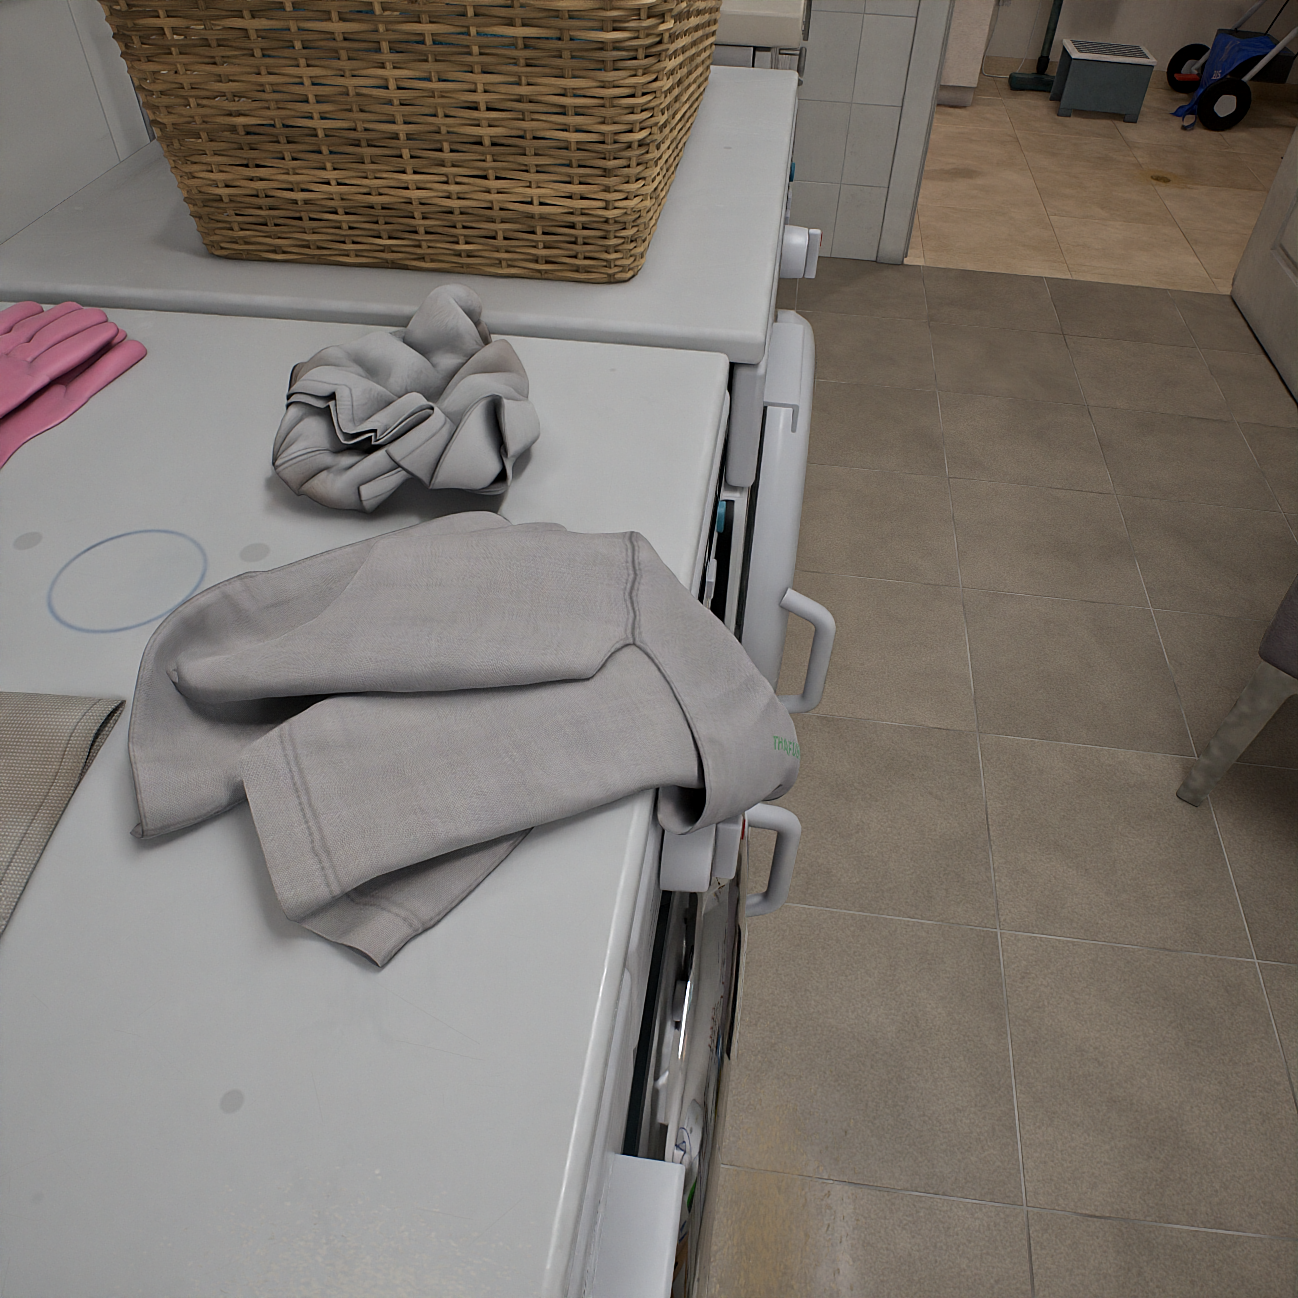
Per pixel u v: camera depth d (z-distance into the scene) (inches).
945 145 131.05
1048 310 96.84
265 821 12.40
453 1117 10.82
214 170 24.22
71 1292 9.47
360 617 14.26
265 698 14.94
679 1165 13.48
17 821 13.35
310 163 23.81
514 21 20.50
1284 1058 44.30
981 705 59.61
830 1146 41.61
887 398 84.35
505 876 13.02
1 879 12.70
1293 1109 42.60
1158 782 55.59
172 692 14.10
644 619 15.47
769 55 40.45
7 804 13.55
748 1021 45.53
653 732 14.19
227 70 22.09
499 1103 10.94
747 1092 43.21
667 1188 13.27
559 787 13.30
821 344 90.88
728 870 17.00
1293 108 149.93
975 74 138.65
